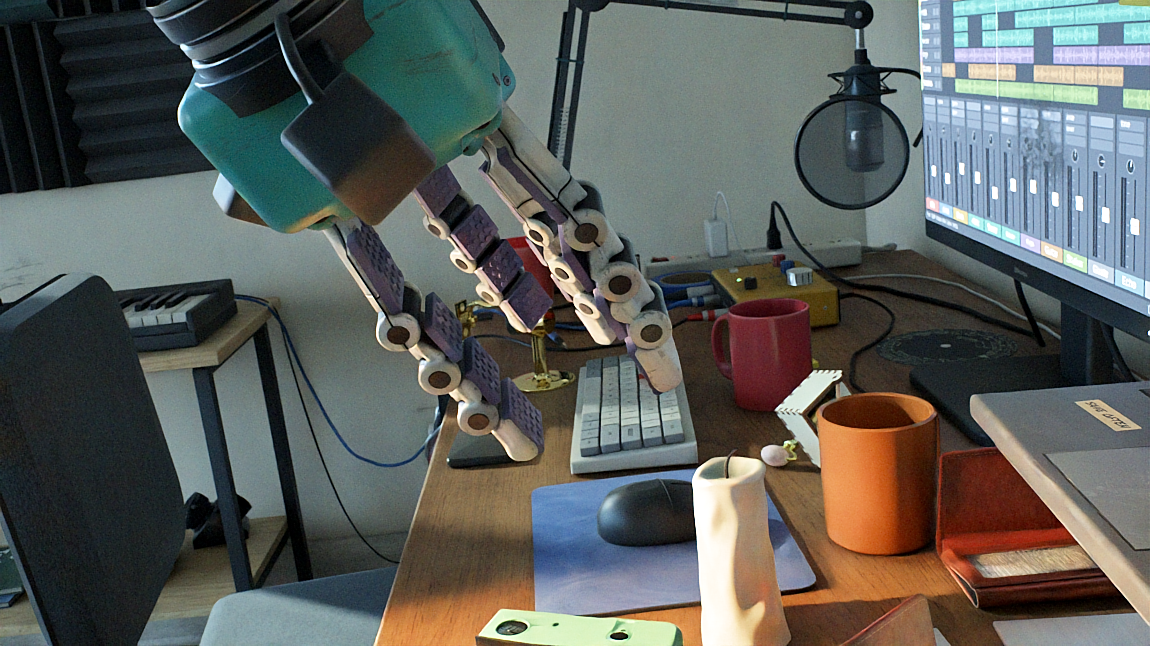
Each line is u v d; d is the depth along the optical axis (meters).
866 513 0.755
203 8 0.284
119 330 1.267
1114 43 0.786
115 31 1.958
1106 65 0.800
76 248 2.089
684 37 2.010
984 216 1.070
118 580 1.068
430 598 0.776
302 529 2.171
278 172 0.318
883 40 1.860
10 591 1.927
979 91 1.047
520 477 0.982
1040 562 0.717
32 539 0.965
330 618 1.337
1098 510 0.495
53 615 0.984
